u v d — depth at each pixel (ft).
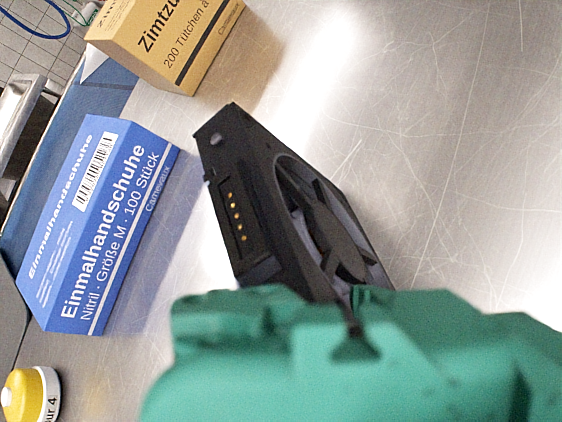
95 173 1.129
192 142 1.242
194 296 0.191
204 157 0.541
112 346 1.162
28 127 2.660
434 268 0.691
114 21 1.086
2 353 1.957
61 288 1.061
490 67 0.741
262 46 1.196
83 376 1.210
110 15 1.134
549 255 0.585
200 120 1.257
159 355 1.027
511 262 0.617
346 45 0.990
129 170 1.141
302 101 1.015
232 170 0.465
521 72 0.699
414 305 0.165
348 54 0.975
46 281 1.116
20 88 3.058
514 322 0.199
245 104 1.148
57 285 1.063
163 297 1.089
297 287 0.388
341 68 0.974
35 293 1.142
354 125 0.894
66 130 2.355
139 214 1.210
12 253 2.299
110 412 1.076
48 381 1.229
